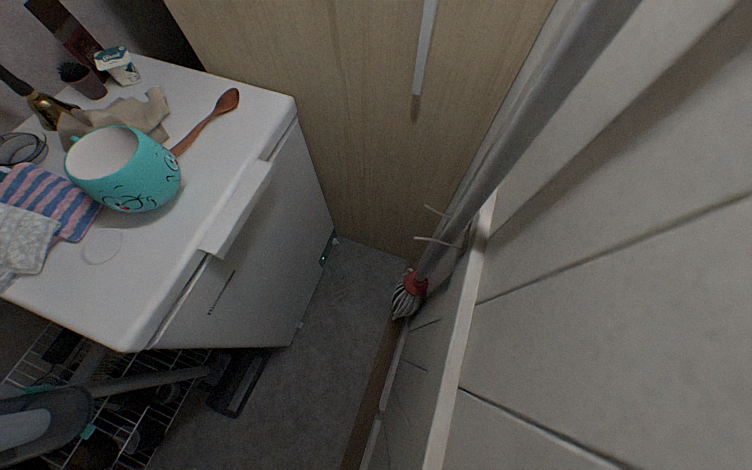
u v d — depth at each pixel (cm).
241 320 67.1
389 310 121.5
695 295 9.2
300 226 83.6
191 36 54.8
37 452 42.9
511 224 28.8
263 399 107.5
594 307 13.4
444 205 77.4
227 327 62.0
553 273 18.3
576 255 16.2
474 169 51.8
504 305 23.9
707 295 8.8
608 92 18.6
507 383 19.2
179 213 46.2
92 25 67.9
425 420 30.1
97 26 68.9
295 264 89.6
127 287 41.1
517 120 20.1
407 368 69.0
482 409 21.6
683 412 8.4
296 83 56.1
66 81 53.4
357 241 133.2
